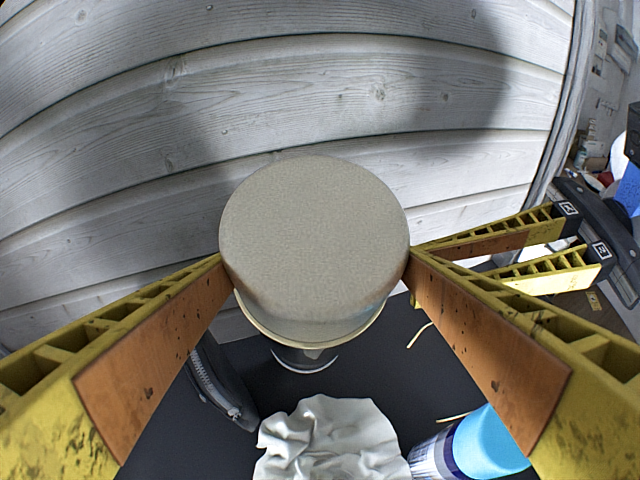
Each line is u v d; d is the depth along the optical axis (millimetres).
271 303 80
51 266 218
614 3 414
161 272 282
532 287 131
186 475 257
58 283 235
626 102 818
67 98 138
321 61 198
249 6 151
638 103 88
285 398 346
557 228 152
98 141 173
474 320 51
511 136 313
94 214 210
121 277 266
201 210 253
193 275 69
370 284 84
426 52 213
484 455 132
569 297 1318
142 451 269
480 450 136
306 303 80
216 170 232
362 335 413
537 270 128
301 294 81
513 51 226
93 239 225
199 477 258
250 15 157
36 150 147
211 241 279
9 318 225
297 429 302
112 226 226
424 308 80
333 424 318
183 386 349
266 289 81
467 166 325
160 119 186
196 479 255
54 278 229
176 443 287
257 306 82
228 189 249
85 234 217
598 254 122
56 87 127
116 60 140
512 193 397
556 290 132
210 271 77
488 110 275
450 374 360
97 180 193
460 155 309
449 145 294
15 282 204
